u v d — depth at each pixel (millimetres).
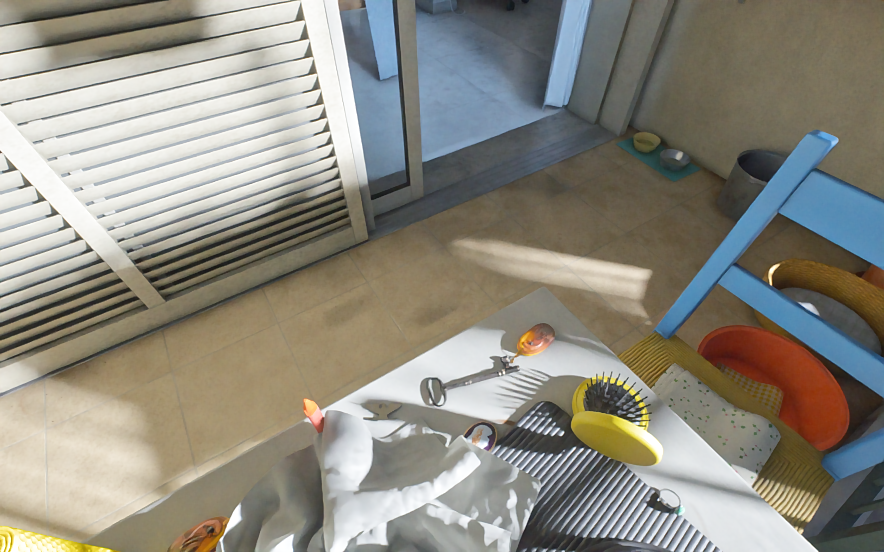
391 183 1849
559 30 1933
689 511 373
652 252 1578
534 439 410
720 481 390
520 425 419
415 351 1298
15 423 1149
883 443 581
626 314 1391
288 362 1272
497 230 1654
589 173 1900
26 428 1140
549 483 384
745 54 1610
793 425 1147
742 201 1623
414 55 1322
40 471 1068
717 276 687
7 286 1031
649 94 2009
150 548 354
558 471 391
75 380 1232
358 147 1356
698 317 1383
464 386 451
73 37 813
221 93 1018
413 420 427
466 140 2076
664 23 1714
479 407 436
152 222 1123
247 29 962
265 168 1191
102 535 361
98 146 973
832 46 1393
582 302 1423
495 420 426
